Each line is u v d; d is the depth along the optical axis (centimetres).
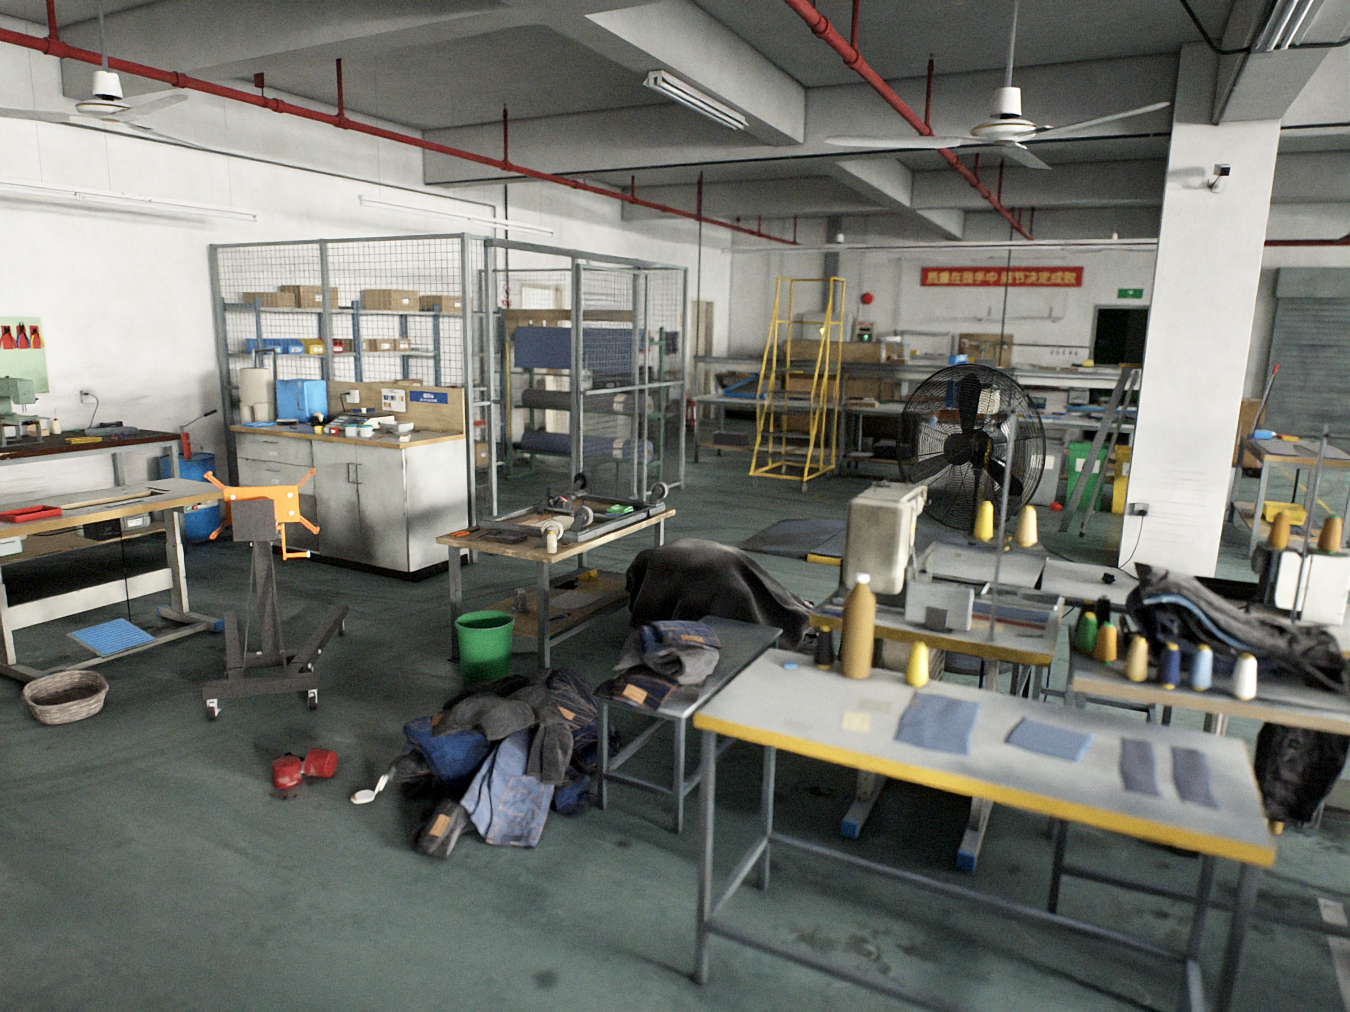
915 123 533.0
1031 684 409.9
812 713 203.5
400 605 504.9
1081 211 1277.6
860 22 526.6
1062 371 845.0
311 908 242.9
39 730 341.9
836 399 938.0
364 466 543.7
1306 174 845.7
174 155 636.9
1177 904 251.5
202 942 228.0
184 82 470.4
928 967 225.4
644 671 287.4
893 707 207.5
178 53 506.2
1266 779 264.1
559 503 467.6
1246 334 555.6
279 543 596.0
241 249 695.2
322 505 567.9
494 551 398.4
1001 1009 211.3
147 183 621.8
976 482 425.8
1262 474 636.1
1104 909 249.1
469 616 392.5
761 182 1102.9
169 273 644.5
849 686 219.3
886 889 257.1
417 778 302.2
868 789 293.4
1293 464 626.4
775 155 696.5
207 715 359.4
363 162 794.5
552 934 235.2
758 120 609.2
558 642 407.1
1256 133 534.2
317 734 345.7
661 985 217.6
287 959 222.9
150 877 253.9
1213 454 576.1
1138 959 228.9
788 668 230.2
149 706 366.1
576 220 1107.4
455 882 256.2
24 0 505.3
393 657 426.8
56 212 570.2
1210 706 215.3
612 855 271.3
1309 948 233.1
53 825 278.2
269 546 377.9
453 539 410.5
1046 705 210.1
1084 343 1307.1
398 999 210.8
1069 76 592.2
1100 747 189.0
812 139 680.7
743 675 225.0
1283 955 230.4
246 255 699.8
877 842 280.9
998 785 172.6
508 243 579.5
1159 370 582.2
